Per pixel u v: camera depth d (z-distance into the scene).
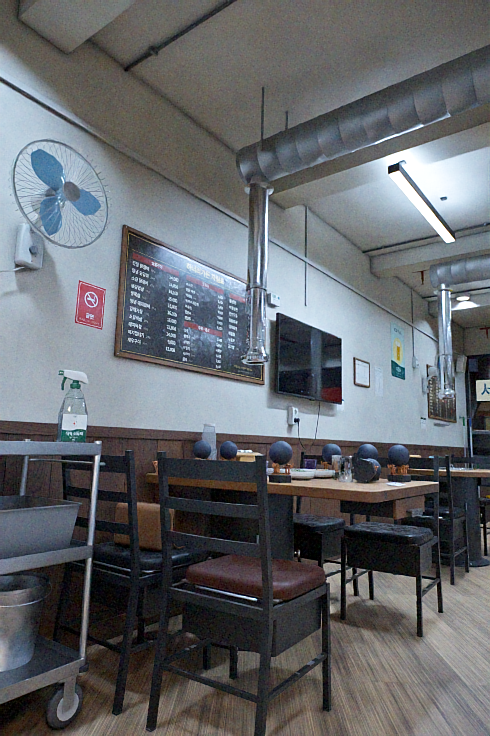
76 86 2.350
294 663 2.060
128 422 2.446
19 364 2.024
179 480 2.306
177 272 2.785
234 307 3.178
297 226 3.927
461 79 2.087
